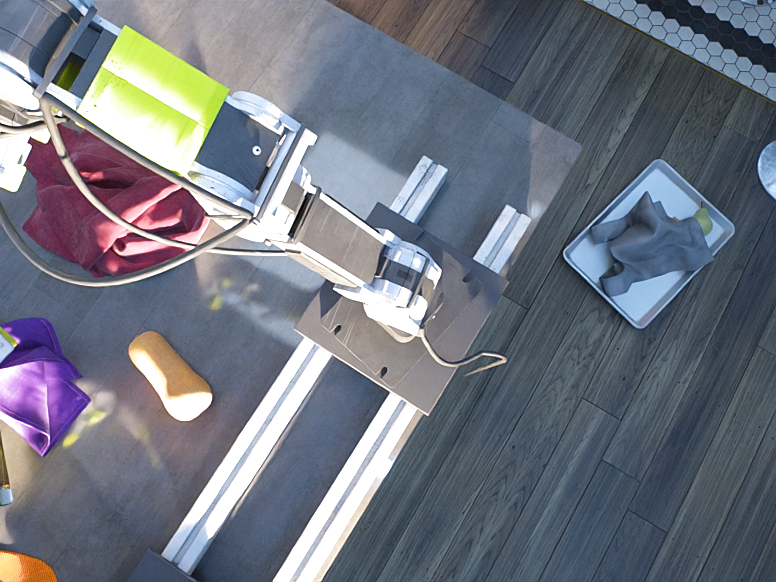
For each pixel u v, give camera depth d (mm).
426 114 871
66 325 809
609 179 1818
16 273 823
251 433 744
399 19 1920
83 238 799
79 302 815
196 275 823
